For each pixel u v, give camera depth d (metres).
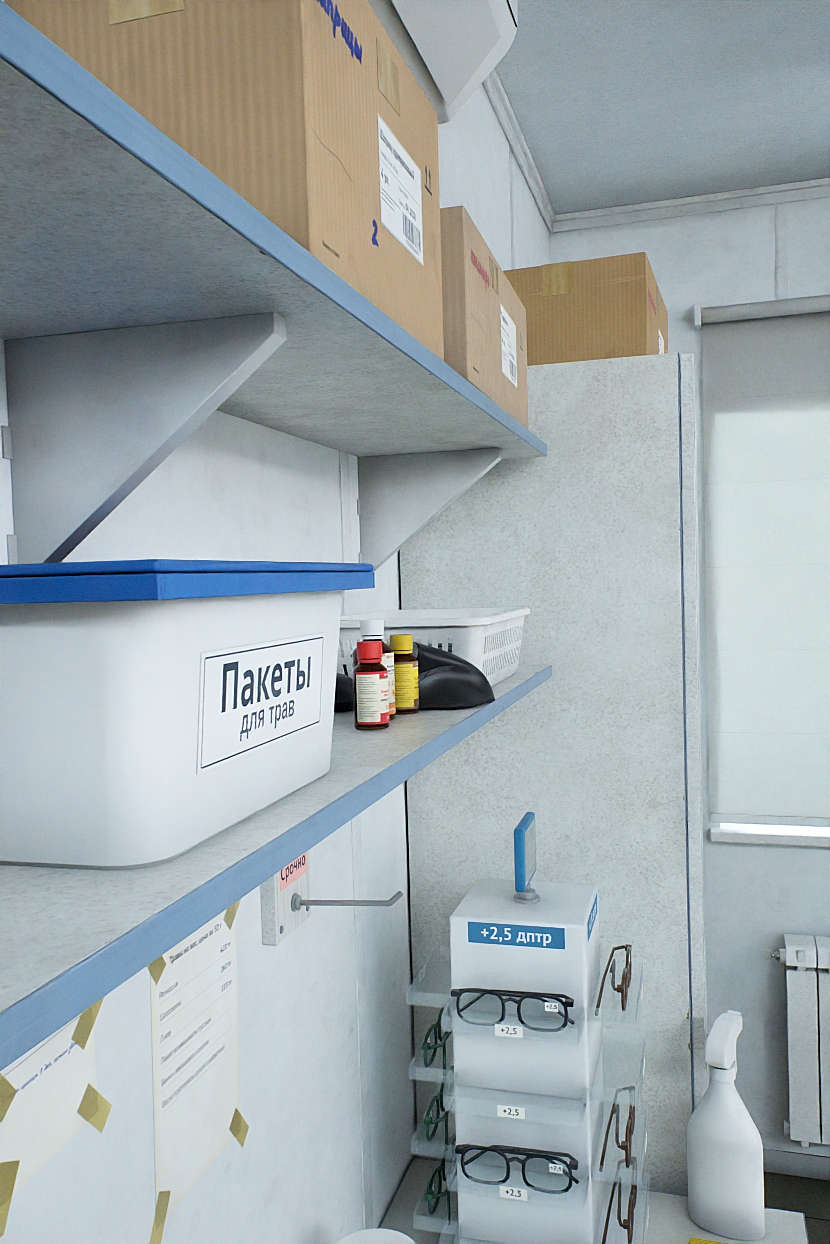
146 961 0.364
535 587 1.380
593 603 1.359
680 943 1.352
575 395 1.351
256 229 0.464
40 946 0.343
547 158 2.538
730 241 2.826
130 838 0.427
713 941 2.939
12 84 0.315
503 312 1.065
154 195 0.405
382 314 0.647
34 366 0.626
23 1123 0.638
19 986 0.309
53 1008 0.312
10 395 0.631
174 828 0.440
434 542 1.415
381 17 1.063
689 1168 1.293
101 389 0.614
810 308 2.730
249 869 0.446
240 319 0.586
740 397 2.828
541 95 2.208
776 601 2.827
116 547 0.747
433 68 1.170
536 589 1.379
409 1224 1.303
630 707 1.353
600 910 1.379
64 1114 0.678
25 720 0.429
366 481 1.272
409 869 1.451
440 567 1.415
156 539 0.802
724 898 2.924
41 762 0.430
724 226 2.828
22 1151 0.637
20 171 0.379
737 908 2.916
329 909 1.156
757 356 2.811
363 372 0.758
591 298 1.629
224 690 0.476
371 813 1.307
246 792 0.508
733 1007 2.934
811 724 2.818
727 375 2.835
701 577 2.894
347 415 0.953
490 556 1.395
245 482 0.960
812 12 1.924
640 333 1.607
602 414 1.343
